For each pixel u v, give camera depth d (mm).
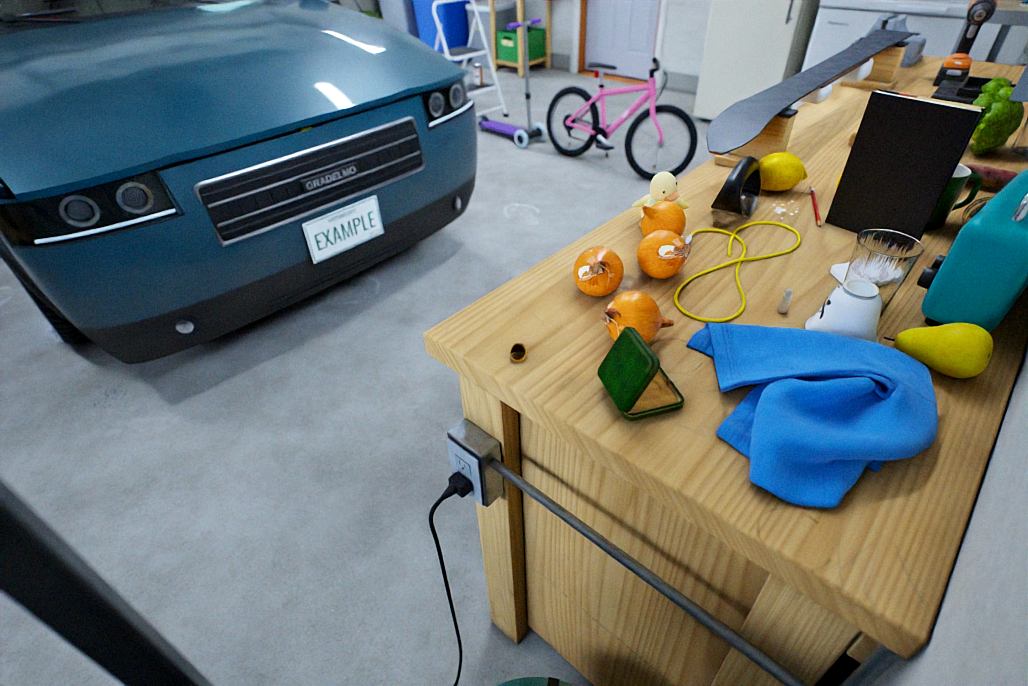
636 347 605
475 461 820
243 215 1716
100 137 1556
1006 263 643
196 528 1576
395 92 1998
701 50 4561
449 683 1246
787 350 682
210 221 1659
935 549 498
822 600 493
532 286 852
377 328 2290
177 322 1755
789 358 671
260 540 1540
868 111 861
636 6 4842
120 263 1564
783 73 3641
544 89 5039
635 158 3344
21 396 2028
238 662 1293
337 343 2219
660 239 811
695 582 734
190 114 1681
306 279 1993
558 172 3522
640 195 3221
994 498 489
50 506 1648
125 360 1813
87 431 1882
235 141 1659
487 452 821
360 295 2485
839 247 917
